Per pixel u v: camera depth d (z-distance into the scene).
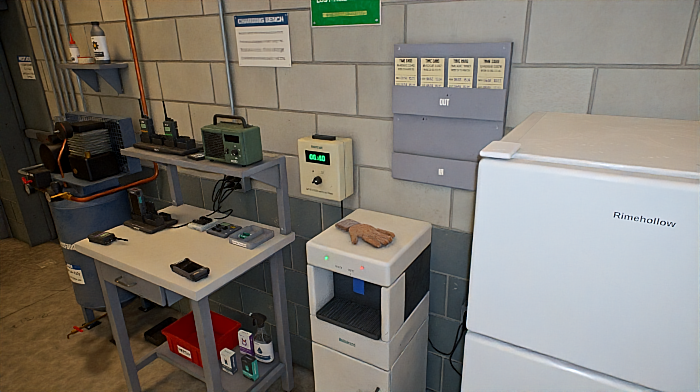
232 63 1.996
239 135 1.638
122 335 2.094
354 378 1.595
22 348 2.630
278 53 1.834
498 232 0.885
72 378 2.385
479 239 0.912
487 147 0.884
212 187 2.347
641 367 0.819
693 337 0.757
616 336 0.826
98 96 2.651
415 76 1.512
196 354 2.126
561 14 1.264
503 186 0.850
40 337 2.724
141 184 2.702
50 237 4.050
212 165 1.729
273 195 2.120
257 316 2.093
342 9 1.618
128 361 2.146
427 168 1.595
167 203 2.617
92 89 2.659
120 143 2.420
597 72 1.267
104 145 2.360
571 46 1.276
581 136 1.004
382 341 1.467
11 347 2.642
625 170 0.789
